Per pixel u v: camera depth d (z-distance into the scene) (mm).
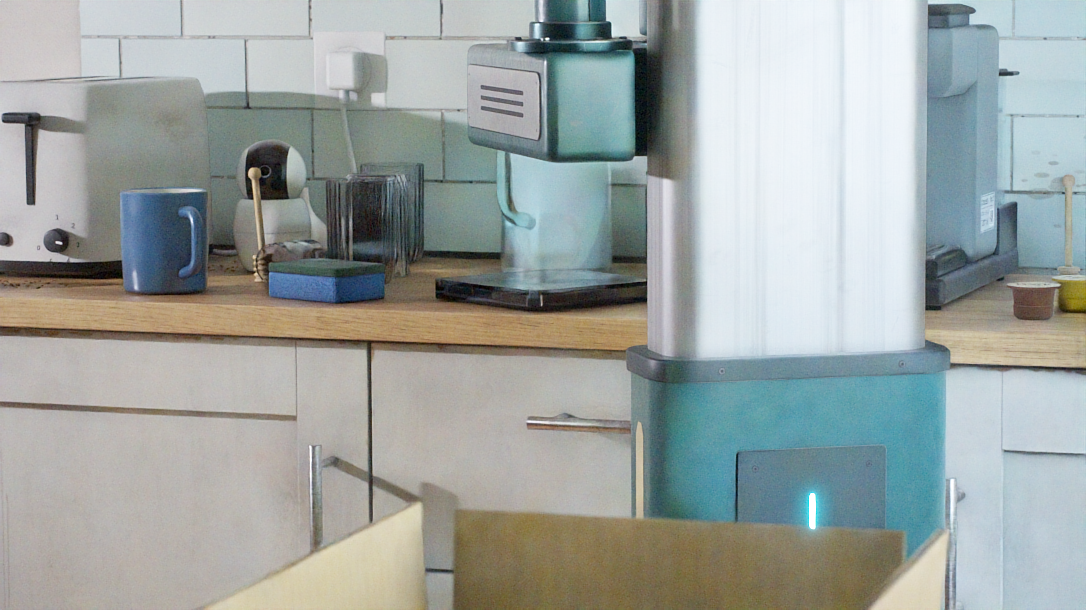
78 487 2860
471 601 1154
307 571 1040
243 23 3269
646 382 2189
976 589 2565
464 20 3181
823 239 2190
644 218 3136
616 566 1137
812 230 2188
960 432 2556
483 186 3193
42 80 3104
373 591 1099
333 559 1063
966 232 2763
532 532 1147
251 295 2840
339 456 2755
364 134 3234
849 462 2195
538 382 2681
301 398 2762
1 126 3007
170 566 2835
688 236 2168
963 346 2533
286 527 2790
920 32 2196
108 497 2850
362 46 3223
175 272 2844
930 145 2764
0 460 2885
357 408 2744
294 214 3039
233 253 3235
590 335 2645
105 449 2846
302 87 3253
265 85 3267
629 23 3120
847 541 1110
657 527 1132
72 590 2873
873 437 2200
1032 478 2547
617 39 2193
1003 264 2887
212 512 2814
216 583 2820
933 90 2657
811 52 2173
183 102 3124
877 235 2200
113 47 3325
